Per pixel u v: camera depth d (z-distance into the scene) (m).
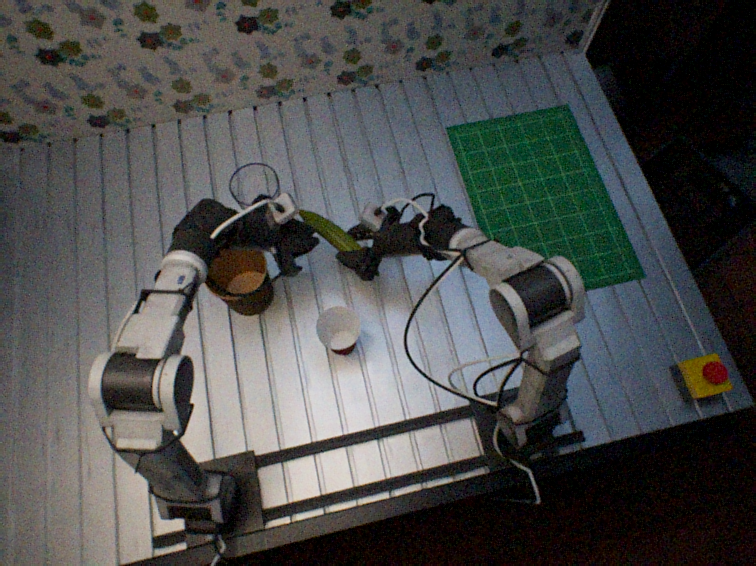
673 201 2.100
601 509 1.679
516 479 0.934
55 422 0.962
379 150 1.187
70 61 1.010
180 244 0.681
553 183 1.155
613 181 1.161
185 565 0.880
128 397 0.560
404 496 0.922
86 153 1.178
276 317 1.039
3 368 0.998
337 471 0.934
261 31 1.046
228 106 1.212
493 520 1.665
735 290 1.961
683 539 1.649
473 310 1.052
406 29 1.125
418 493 0.924
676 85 2.318
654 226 1.120
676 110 2.267
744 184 2.079
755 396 1.816
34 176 1.155
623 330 1.034
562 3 1.159
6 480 0.924
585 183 1.156
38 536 0.892
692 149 1.910
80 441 0.955
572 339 0.621
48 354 1.018
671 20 1.508
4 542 0.888
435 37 1.165
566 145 1.193
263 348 1.016
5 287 1.058
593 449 0.954
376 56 1.176
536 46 1.263
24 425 0.959
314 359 1.008
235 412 0.971
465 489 0.927
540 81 1.263
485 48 1.230
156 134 1.199
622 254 1.093
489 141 1.195
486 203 1.135
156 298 0.628
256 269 1.055
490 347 1.020
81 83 1.062
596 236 1.108
